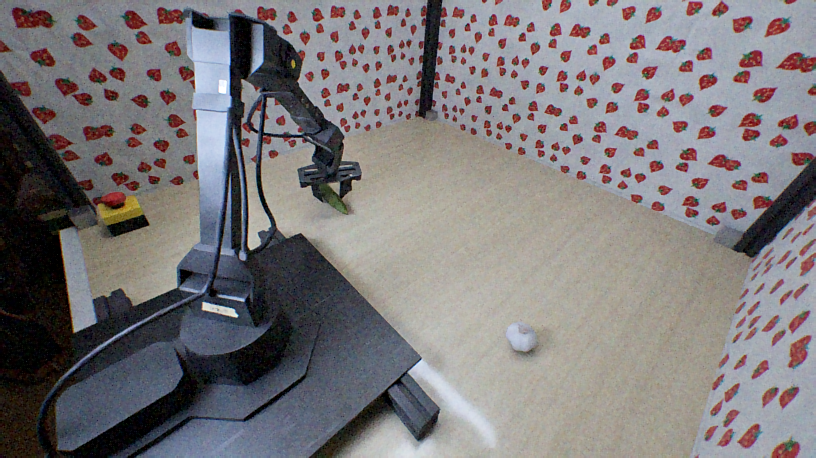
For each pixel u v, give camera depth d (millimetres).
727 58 713
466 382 510
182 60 781
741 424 390
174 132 840
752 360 465
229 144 323
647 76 824
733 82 720
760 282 634
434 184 979
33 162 668
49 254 1676
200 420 410
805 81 650
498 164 1105
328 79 1058
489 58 1120
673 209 893
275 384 440
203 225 385
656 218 895
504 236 800
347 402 434
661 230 853
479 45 1129
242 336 414
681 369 547
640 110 862
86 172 761
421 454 431
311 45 969
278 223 796
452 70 1252
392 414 468
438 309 617
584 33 888
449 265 711
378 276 675
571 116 995
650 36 791
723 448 392
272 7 854
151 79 759
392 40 1152
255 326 422
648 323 617
